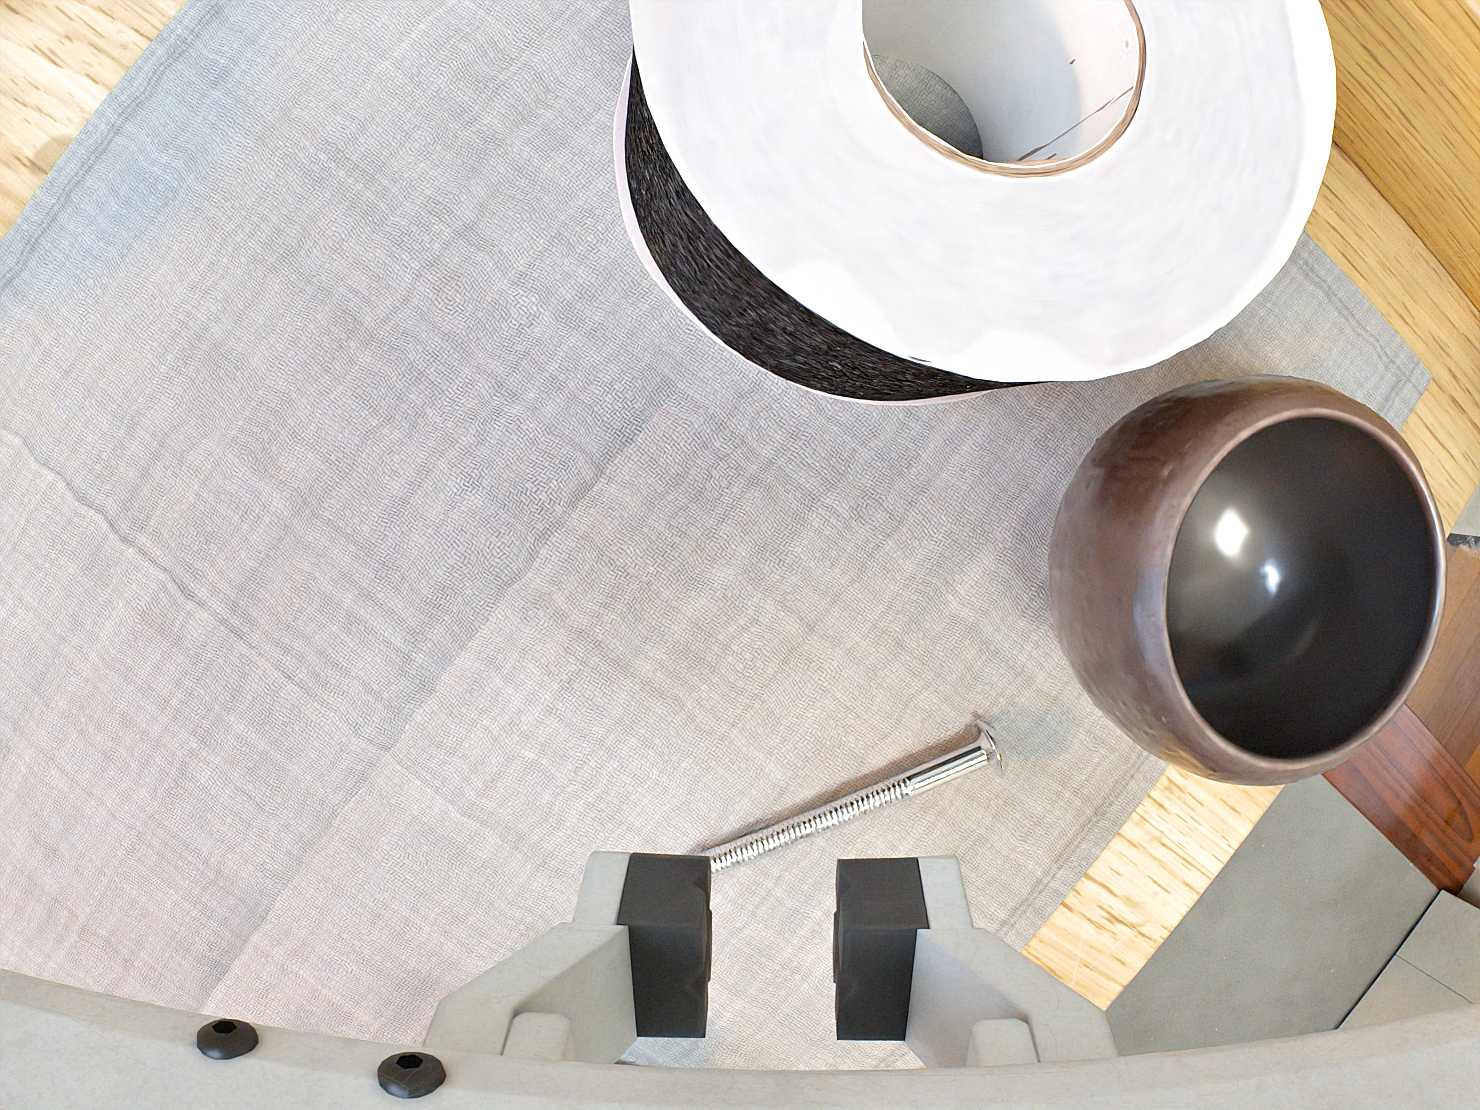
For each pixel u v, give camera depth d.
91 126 0.251
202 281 0.260
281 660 0.270
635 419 0.278
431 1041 0.099
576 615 0.279
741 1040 0.294
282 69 0.258
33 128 0.250
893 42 0.268
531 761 0.279
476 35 0.265
